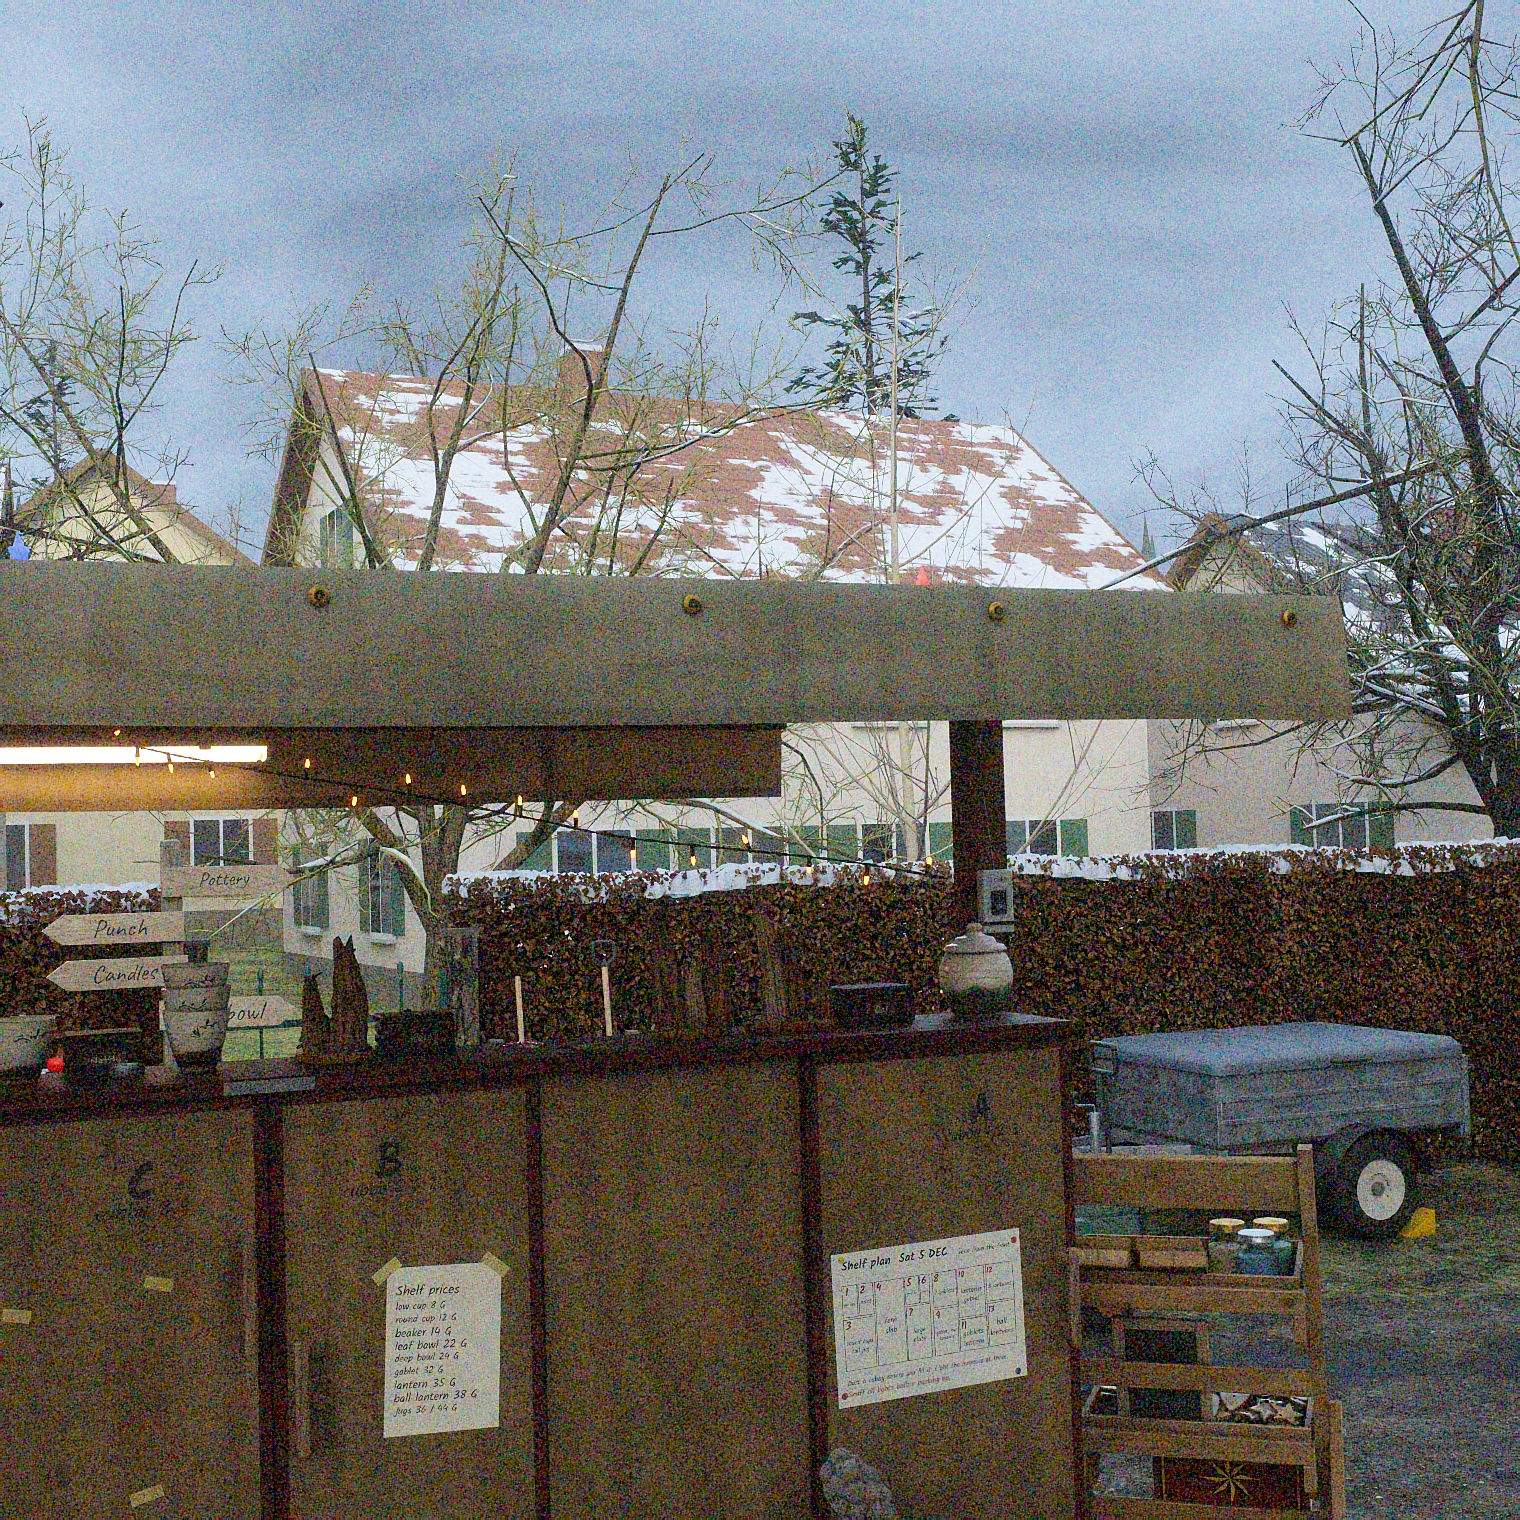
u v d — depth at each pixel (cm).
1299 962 1061.7
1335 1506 298.0
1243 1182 285.9
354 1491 240.2
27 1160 227.7
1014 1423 274.9
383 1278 242.7
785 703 211.2
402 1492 242.4
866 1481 248.6
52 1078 242.4
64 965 763.8
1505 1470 551.7
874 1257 267.8
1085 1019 1015.5
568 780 391.2
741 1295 261.7
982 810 308.0
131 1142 232.3
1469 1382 640.6
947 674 218.8
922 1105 271.9
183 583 188.4
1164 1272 292.8
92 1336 229.5
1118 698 227.8
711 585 210.0
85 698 183.4
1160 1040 914.8
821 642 213.8
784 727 403.0
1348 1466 559.4
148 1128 233.1
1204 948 1010.7
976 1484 272.1
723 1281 260.8
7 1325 226.0
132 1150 232.3
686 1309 258.6
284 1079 237.3
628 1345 255.3
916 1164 271.0
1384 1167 868.0
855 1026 280.9
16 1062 236.0
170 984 245.1
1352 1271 807.7
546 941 931.1
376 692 194.1
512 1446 248.0
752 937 917.6
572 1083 254.2
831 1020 279.8
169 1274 233.1
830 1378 264.5
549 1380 251.0
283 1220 238.4
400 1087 244.8
